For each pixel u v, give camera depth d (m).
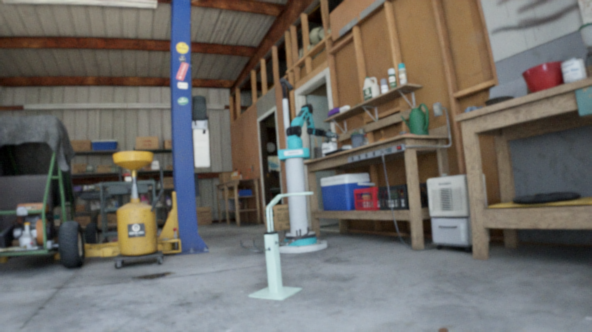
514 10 2.064
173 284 1.980
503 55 2.190
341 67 4.284
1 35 5.214
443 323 1.064
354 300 1.451
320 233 4.307
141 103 7.880
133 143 7.985
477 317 1.063
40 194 2.709
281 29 6.092
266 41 6.789
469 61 2.573
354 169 4.141
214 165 8.803
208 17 6.130
